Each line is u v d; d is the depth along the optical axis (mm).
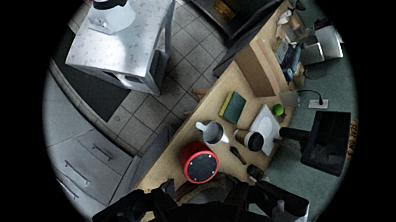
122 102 932
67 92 675
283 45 402
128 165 752
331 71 402
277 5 761
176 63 1102
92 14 181
